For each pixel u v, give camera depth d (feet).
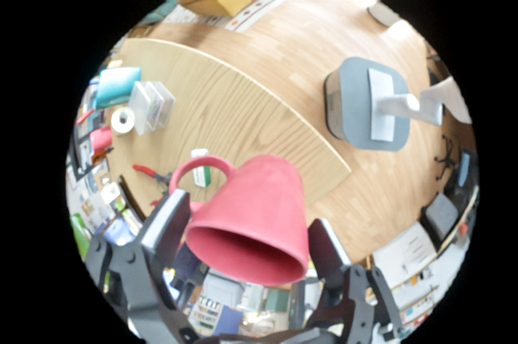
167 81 0.313
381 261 3.601
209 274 2.787
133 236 6.678
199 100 0.358
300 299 3.540
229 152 0.443
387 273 2.893
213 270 2.948
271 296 7.516
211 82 0.323
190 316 5.059
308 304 4.146
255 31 1.495
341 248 0.186
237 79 0.315
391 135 1.377
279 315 6.444
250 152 0.432
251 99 0.345
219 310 7.383
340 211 3.440
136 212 0.859
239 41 1.663
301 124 0.363
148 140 0.470
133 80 0.230
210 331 4.611
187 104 0.367
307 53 1.707
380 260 3.684
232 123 0.390
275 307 6.334
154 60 0.236
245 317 7.768
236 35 1.560
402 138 1.354
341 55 1.559
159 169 0.552
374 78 1.038
